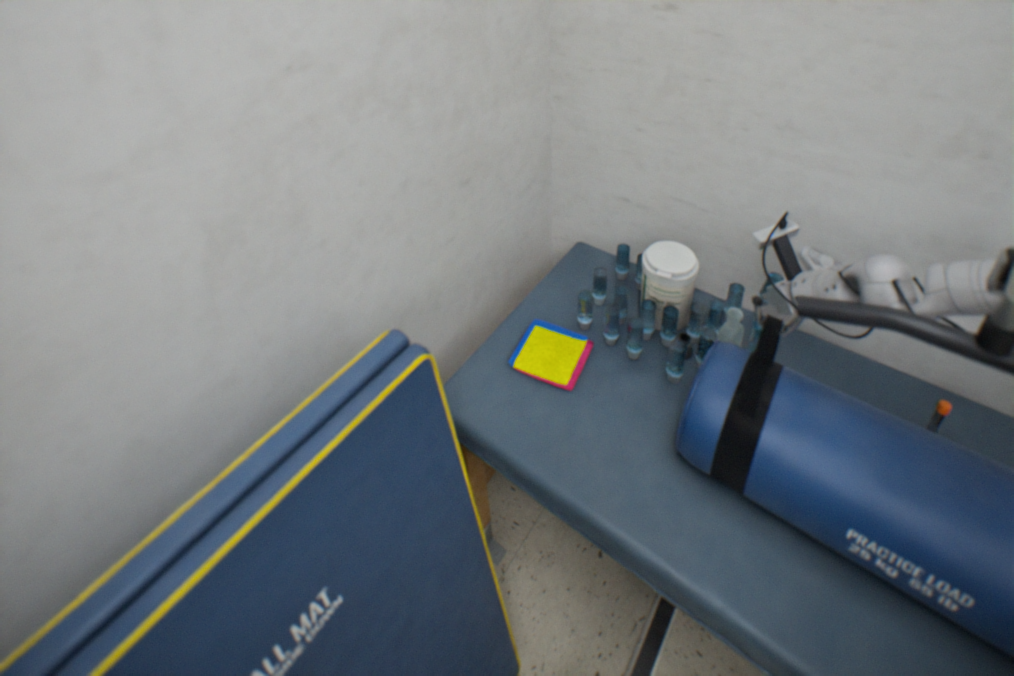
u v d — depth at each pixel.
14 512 0.612
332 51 0.803
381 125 0.920
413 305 1.118
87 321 0.624
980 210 0.893
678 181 1.234
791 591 0.743
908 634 0.696
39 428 0.611
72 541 0.673
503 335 1.169
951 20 0.816
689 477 0.885
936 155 0.900
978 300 0.678
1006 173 0.851
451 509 0.833
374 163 0.929
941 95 0.862
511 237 1.382
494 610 0.972
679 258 1.111
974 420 0.943
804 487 0.746
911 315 0.653
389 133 0.940
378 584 0.724
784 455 0.767
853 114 0.953
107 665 0.468
